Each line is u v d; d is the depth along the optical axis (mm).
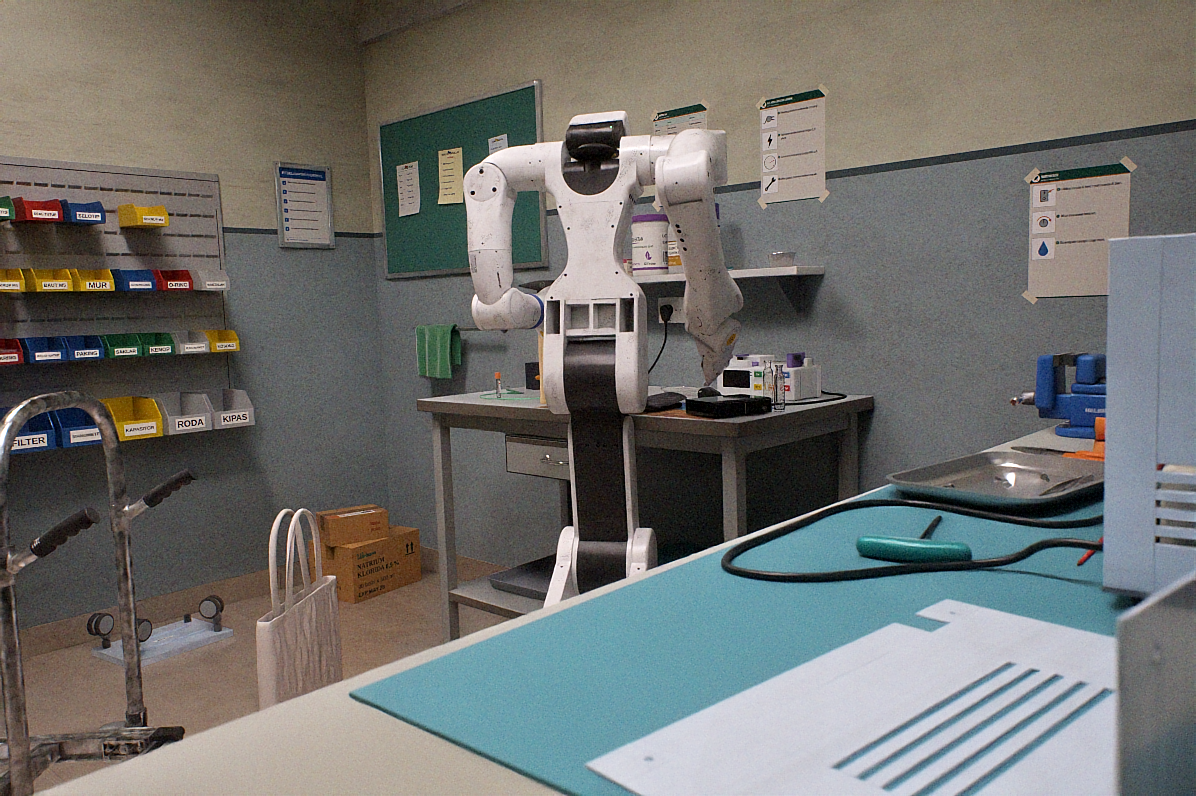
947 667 548
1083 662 549
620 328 1901
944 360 2438
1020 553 728
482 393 3048
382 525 3760
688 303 1826
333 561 3685
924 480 1065
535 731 488
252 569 3774
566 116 3267
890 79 2467
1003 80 2278
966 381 2405
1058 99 2200
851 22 2526
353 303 4060
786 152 2693
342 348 4030
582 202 1929
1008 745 453
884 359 2550
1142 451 618
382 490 4211
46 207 3140
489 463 3732
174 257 3485
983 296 2356
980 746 453
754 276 2632
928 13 2385
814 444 2722
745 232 2813
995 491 1021
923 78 2408
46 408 1683
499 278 1969
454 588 2973
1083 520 861
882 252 2525
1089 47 2148
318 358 3948
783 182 2708
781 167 2708
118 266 3345
